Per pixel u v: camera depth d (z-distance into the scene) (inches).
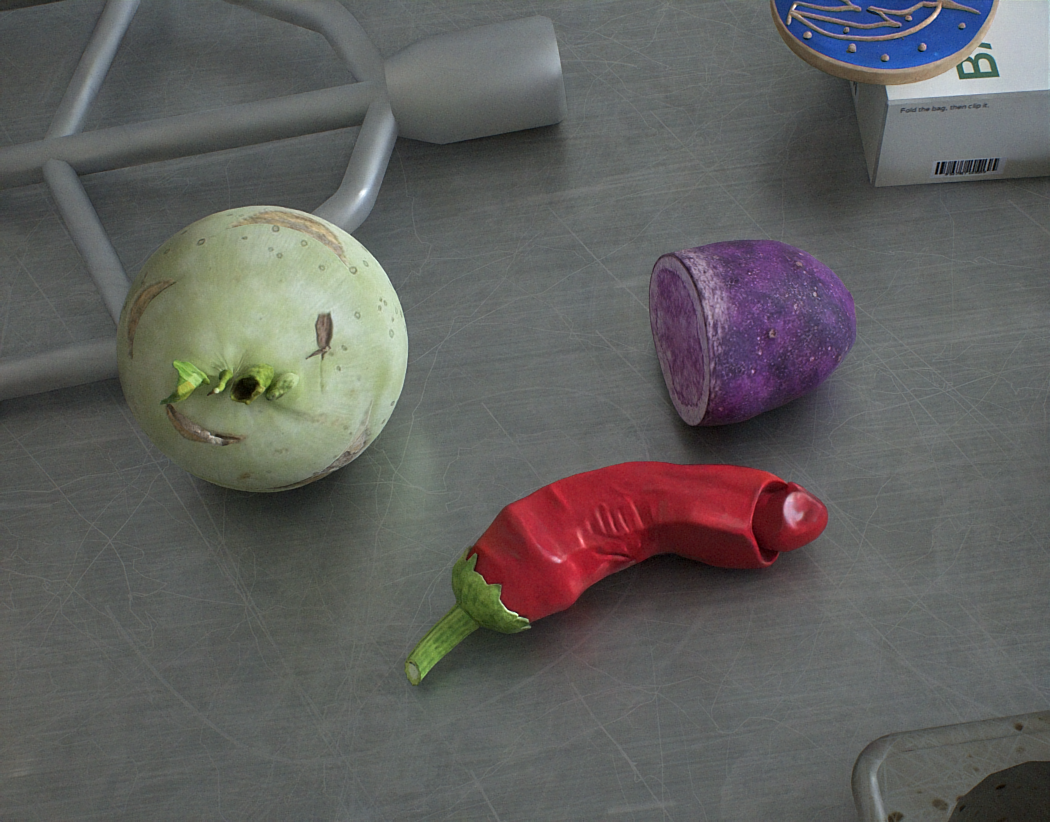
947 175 23.36
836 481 20.69
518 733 18.97
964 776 16.96
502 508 20.79
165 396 19.12
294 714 19.30
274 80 25.73
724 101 24.80
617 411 21.55
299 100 23.87
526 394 21.82
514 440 21.39
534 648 19.60
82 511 21.18
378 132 23.43
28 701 19.63
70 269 23.67
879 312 22.23
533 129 24.72
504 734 18.97
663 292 21.05
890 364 21.71
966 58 22.50
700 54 25.44
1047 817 17.65
